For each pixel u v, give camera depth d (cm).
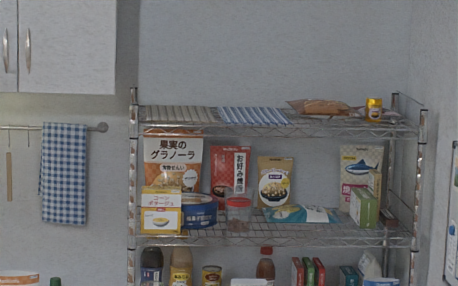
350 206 345.9
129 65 344.9
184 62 346.3
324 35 348.8
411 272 325.0
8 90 306.1
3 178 348.0
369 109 326.7
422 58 336.8
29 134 346.1
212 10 344.0
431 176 324.7
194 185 345.1
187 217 323.3
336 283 365.0
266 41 347.4
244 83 349.4
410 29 351.0
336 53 350.2
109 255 356.0
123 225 354.6
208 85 348.4
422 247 333.1
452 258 298.6
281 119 322.3
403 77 353.8
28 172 348.4
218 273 341.6
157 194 315.1
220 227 327.9
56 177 342.0
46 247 353.6
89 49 306.0
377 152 351.4
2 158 346.8
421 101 337.1
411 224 346.3
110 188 351.8
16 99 343.7
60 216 344.5
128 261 316.5
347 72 351.8
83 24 304.5
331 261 363.4
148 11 342.2
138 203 353.6
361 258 358.5
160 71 346.2
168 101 348.2
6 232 351.4
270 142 353.8
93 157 349.4
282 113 336.1
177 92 347.9
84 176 343.4
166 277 359.2
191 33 344.8
